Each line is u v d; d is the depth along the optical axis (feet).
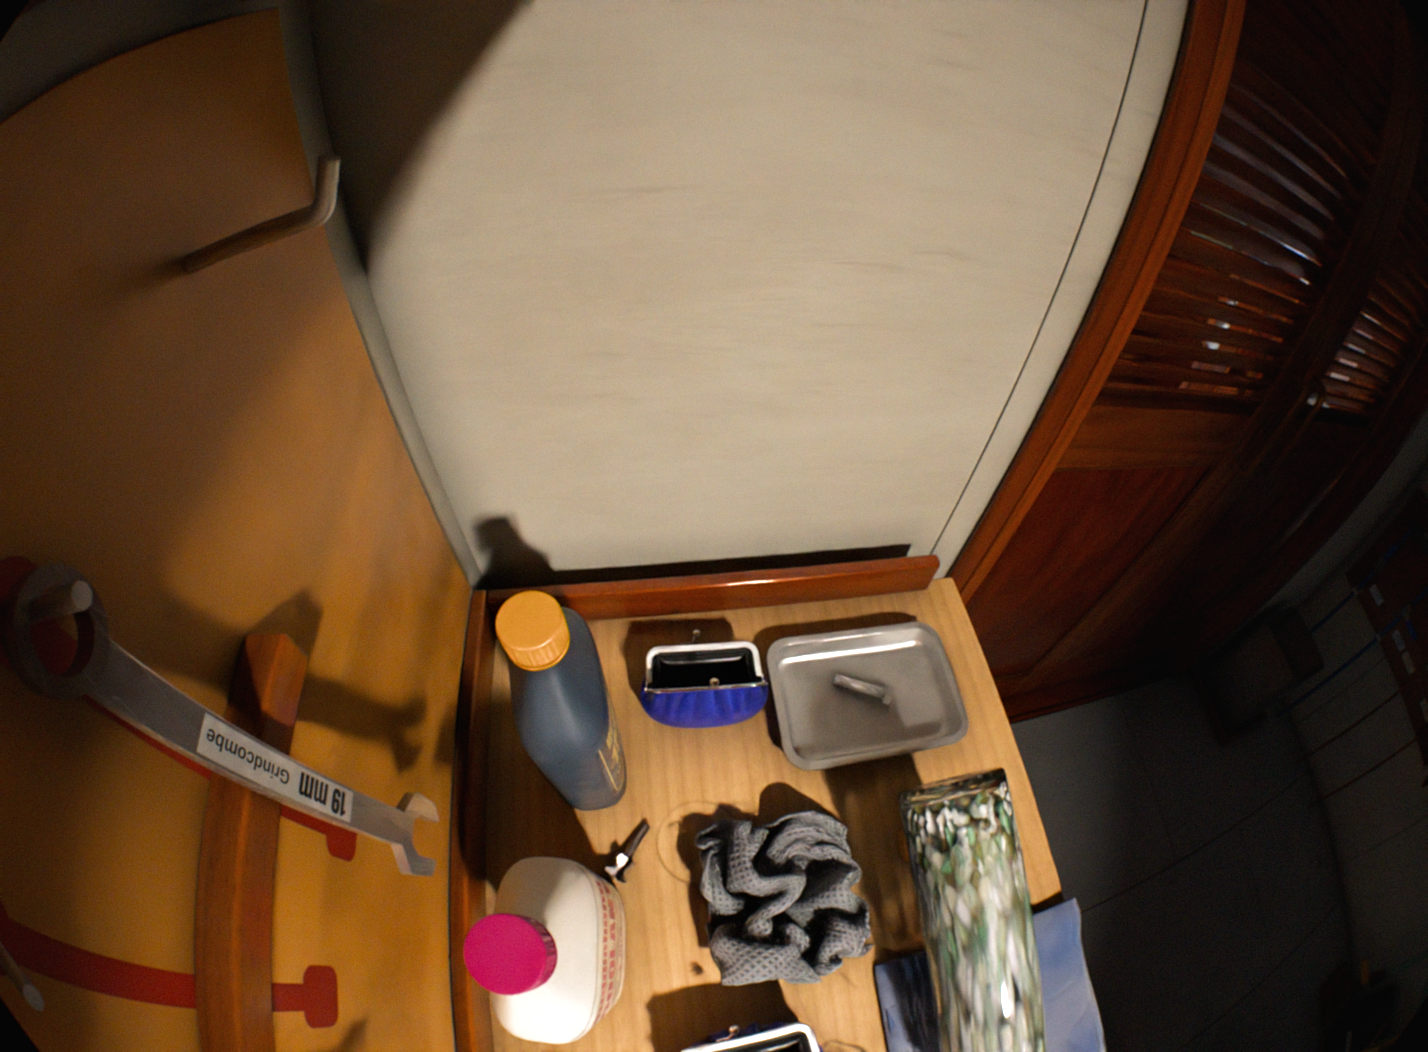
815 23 0.804
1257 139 1.079
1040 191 1.088
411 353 1.239
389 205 0.957
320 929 0.586
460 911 1.143
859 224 1.147
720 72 0.871
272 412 0.681
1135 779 4.247
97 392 0.338
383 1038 0.617
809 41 0.832
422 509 1.296
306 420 0.780
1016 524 2.076
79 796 0.255
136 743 0.357
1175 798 4.071
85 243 0.280
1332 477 2.870
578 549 1.897
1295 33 0.709
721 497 1.789
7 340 0.201
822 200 1.098
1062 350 1.472
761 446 1.642
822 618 1.959
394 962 0.758
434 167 0.922
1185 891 3.448
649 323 1.288
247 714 0.519
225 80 0.424
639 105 0.904
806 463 1.719
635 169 1.004
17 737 0.195
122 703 0.306
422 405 1.360
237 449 0.597
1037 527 2.712
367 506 1.000
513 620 1.005
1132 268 1.218
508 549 1.850
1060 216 1.139
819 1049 0.988
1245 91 0.992
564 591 1.783
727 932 1.203
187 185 0.421
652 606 1.874
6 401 0.212
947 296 1.310
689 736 1.668
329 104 0.760
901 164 1.041
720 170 1.027
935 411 1.613
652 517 1.820
